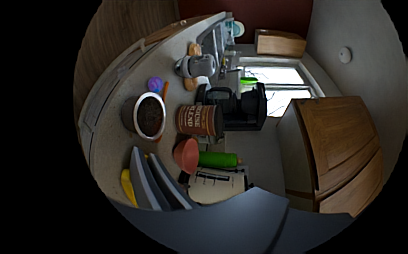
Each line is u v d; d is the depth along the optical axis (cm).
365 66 51.4
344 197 11.4
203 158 37.9
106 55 27.0
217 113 27.6
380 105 33.2
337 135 32.0
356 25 44.8
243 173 32.7
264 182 47.4
